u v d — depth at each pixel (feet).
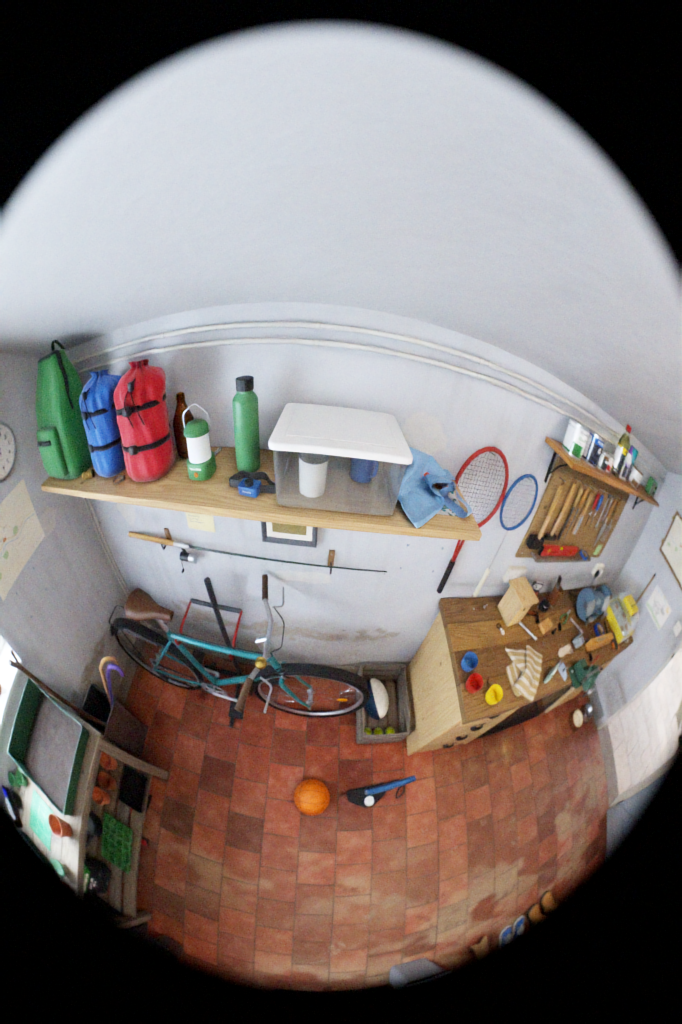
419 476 2.848
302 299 2.197
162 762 3.707
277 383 2.711
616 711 2.879
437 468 2.802
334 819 3.478
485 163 0.441
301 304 2.271
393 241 1.240
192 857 2.252
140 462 2.295
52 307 1.137
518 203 0.558
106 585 4.390
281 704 5.368
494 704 2.846
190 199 0.810
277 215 1.084
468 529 2.319
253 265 1.615
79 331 1.877
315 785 3.637
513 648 3.502
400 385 2.656
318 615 4.758
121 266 1.172
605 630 3.331
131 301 1.734
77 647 3.210
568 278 0.809
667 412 0.940
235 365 2.610
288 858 2.729
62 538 3.088
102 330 2.106
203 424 2.345
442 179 0.648
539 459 2.925
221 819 3.143
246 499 2.381
